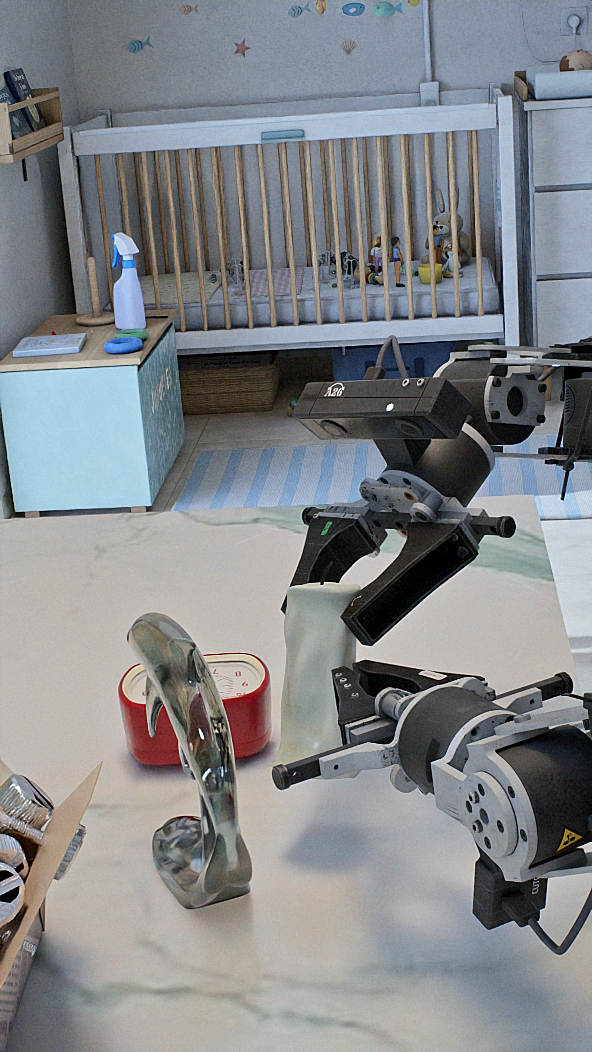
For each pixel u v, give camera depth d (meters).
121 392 3.921
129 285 4.159
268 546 1.483
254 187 5.141
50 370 3.917
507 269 4.513
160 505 4.115
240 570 1.428
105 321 4.294
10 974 0.794
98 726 1.143
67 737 1.129
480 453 0.984
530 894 0.788
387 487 0.971
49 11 4.757
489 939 0.855
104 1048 0.790
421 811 0.993
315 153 5.089
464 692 0.804
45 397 3.941
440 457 0.972
